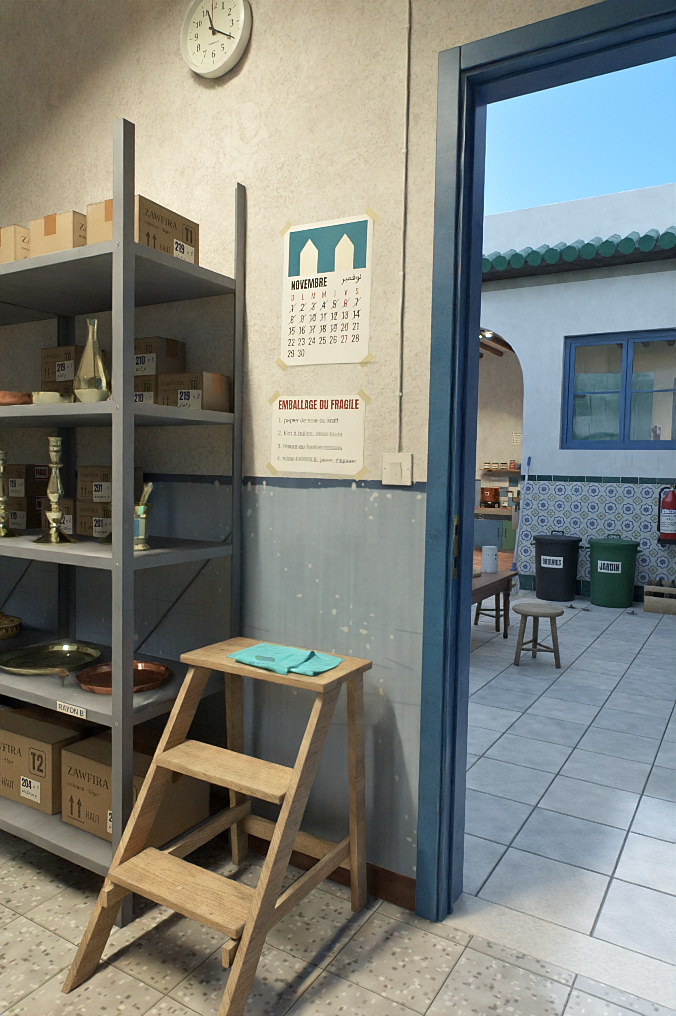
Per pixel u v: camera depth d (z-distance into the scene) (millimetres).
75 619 2456
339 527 1890
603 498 6335
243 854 2031
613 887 1945
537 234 6548
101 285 1973
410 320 1759
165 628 2239
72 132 2374
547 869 2026
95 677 2016
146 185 2207
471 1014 1482
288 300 1945
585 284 6345
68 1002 1493
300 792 1544
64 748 1959
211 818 2010
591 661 4250
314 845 1882
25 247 2004
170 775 1756
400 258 1767
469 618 1853
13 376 2590
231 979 1383
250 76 1984
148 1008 1482
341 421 1872
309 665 1717
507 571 4771
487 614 5061
